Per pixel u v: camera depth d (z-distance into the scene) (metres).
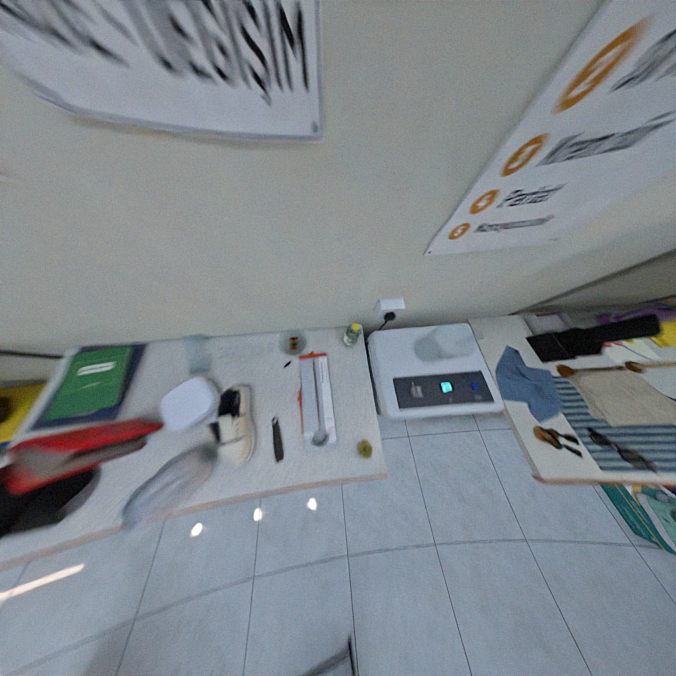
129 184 0.236
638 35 0.191
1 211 0.270
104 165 0.221
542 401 0.692
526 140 0.233
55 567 1.102
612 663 1.082
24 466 0.420
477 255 0.418
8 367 0.867
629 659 1.092
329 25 0.156
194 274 0.383
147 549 1.112
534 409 0.681
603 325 0.750
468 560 1.140
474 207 0.298
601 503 1.276
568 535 1.212
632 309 0.755
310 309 0.585
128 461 0.577
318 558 1.106
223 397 0.584
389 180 0.248
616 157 0.273
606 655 1.087
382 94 0.184
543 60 0.190
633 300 0.835
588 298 0.757
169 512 0.487
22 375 1.006
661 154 0.284
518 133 0.225
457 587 1.104
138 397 0.637
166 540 1.121
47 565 1.105
